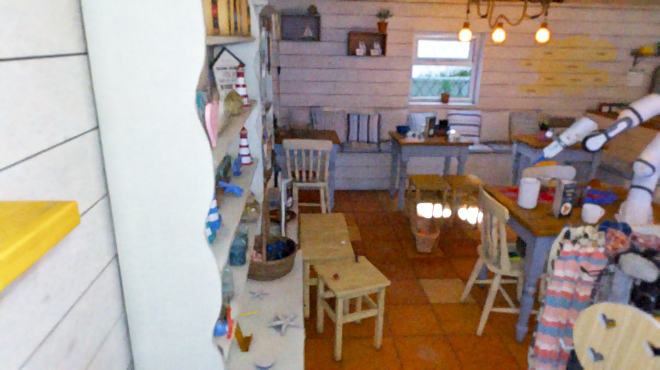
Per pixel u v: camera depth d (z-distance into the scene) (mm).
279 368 1599
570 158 4379
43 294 732
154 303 1065
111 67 886
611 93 5510
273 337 1763
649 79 5484
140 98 909
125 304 1061
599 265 1476
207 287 1061
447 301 3026
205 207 995
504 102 5456
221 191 1682
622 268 1379
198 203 991
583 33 5249
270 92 3329
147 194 976
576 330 1453
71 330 821
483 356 2505
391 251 3721
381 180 5186
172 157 953
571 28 5221
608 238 1506
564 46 5283
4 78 633
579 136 2426
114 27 862
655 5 5109
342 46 5114
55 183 767
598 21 5219
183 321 1087
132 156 946
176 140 942
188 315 1082
